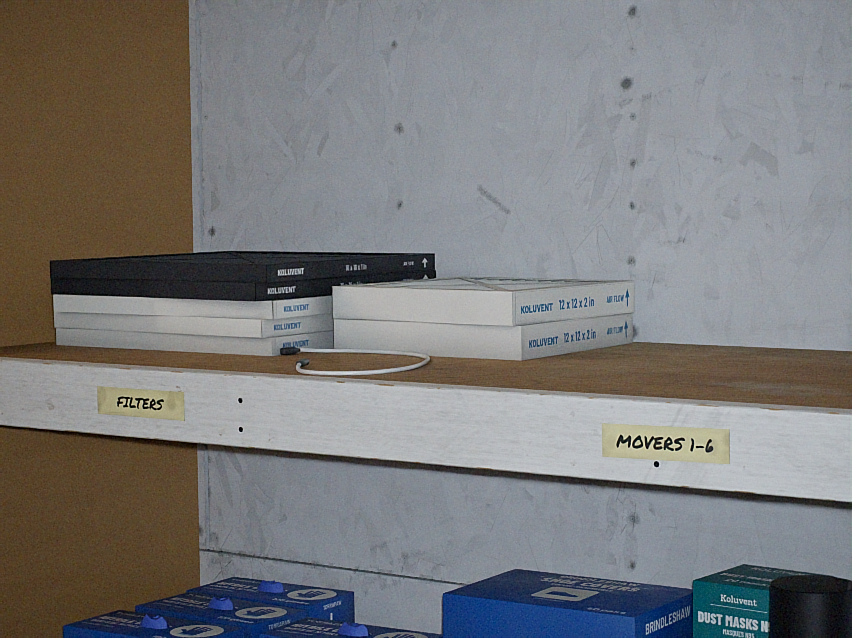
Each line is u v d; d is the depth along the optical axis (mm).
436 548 3014
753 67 2653
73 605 3058
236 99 3191
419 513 3029
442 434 2185
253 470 3221
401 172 3007
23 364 2571
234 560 3255
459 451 2173
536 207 2869
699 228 2716
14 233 2932
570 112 2825
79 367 2511
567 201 2837
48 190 2987
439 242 2974
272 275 2609
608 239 2801
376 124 3029
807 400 2018
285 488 3183
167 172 3205
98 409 2494
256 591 3101
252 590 3109
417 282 2835
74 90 3026
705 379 2243
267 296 2620
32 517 2981
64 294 2826
